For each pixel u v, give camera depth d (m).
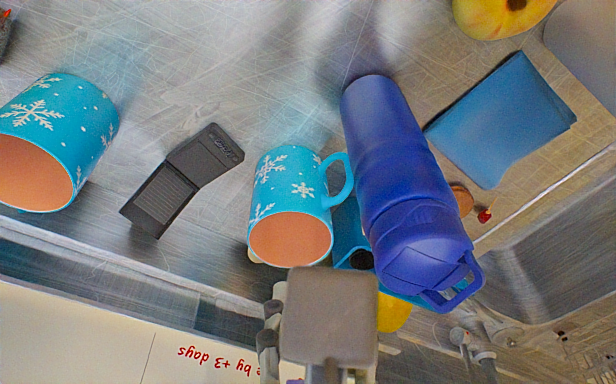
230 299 0.512
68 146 0.342
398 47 0.389
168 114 0.434
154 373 0.393
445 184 0.267
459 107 0.428
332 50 0.389
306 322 0.090
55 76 0.390
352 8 0.363
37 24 0.367
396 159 0.281
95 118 0.387
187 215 0.542
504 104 0.428
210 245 0.543
